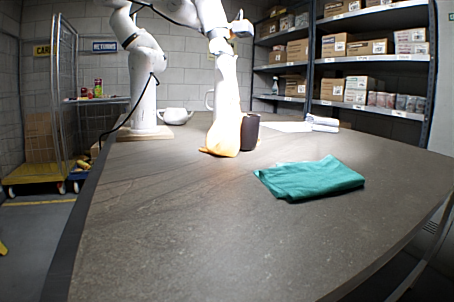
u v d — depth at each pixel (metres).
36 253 0.947
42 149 1.893
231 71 0.585
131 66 0.682
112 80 2.188
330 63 1.672
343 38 1.520
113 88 2.216
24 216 1.259
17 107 1.734
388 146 0.782
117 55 2.132
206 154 0.572
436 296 0.668
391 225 0.249
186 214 0.287
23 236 1.051
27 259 0.881
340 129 1.176
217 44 0.535
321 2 2.036
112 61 2.128
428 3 0.777
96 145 1.863
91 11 1.863
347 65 1.632
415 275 0.647
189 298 0.156
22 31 1.586
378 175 0.446
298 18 2.023
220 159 0.535
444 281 0.738
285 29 2.203
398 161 0.566
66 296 0.137
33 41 1.682
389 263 0.993
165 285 0.168
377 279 0.896
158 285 0.167
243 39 2.662
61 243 0.201
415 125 1.346
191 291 0.164
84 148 2.248
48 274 0.154
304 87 2.062
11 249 0.908
